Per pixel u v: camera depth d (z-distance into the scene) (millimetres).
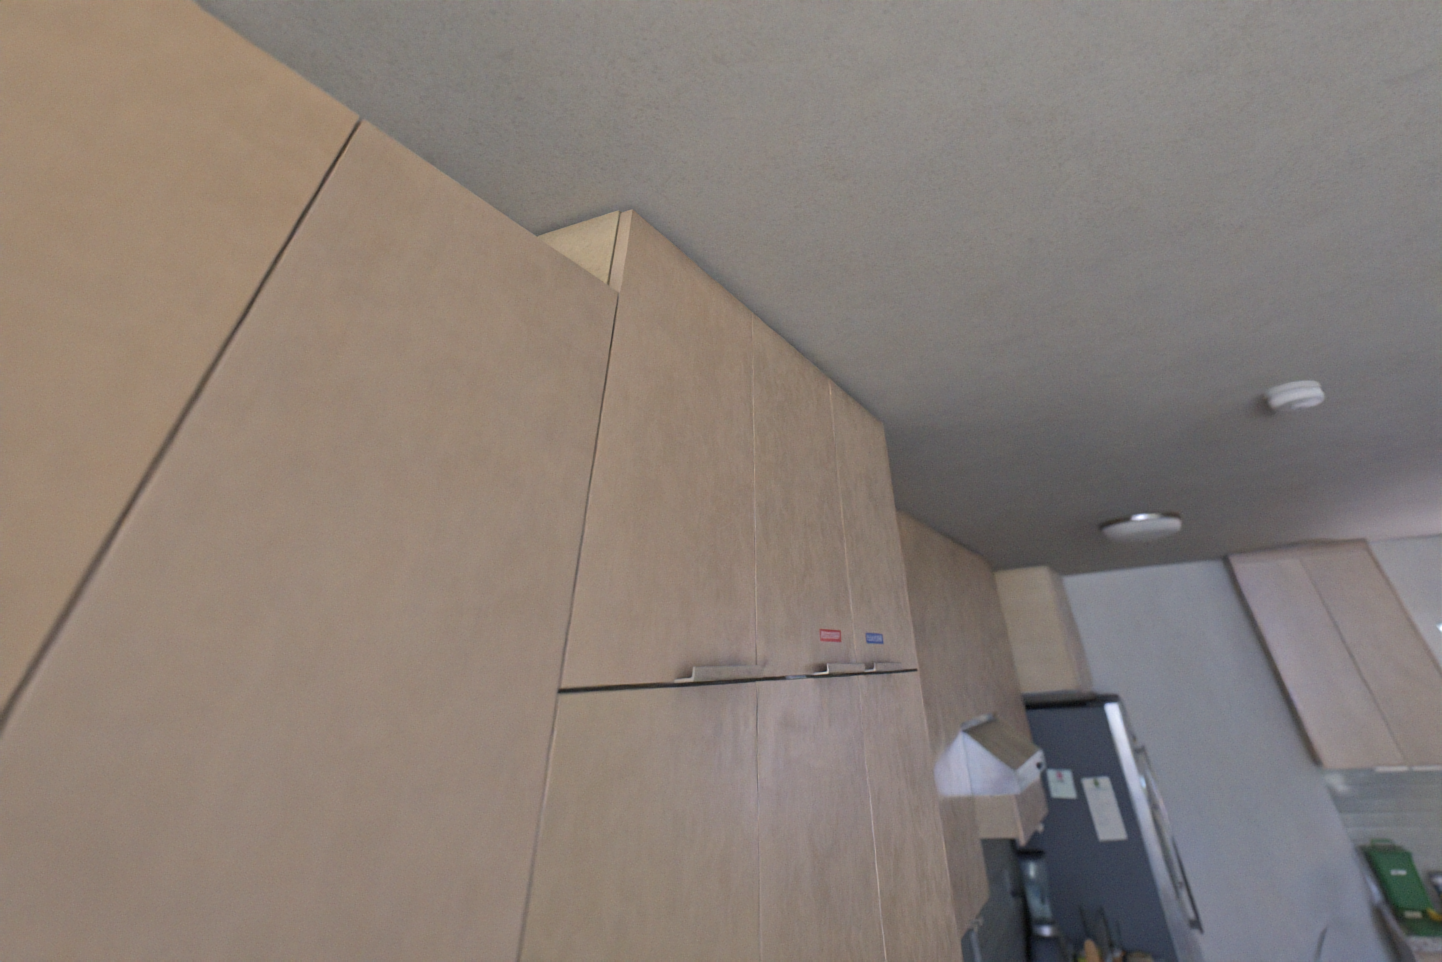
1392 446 2107
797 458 1022
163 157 358
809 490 1024
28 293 292
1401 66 707
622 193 802
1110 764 3336
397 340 452
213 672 308
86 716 268
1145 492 2458
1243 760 3822
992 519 2713
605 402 637
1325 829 3552
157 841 275
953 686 2272
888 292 1052
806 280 1004
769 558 837
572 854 449
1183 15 632
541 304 597
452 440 467
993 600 3413
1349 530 3644
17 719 252
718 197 821
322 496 376
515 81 648
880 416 1551
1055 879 3170
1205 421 1749
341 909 324
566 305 629
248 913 293
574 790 467
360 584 380
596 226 809
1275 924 3427
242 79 412
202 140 379
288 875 310
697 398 801
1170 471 2201
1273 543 3900
